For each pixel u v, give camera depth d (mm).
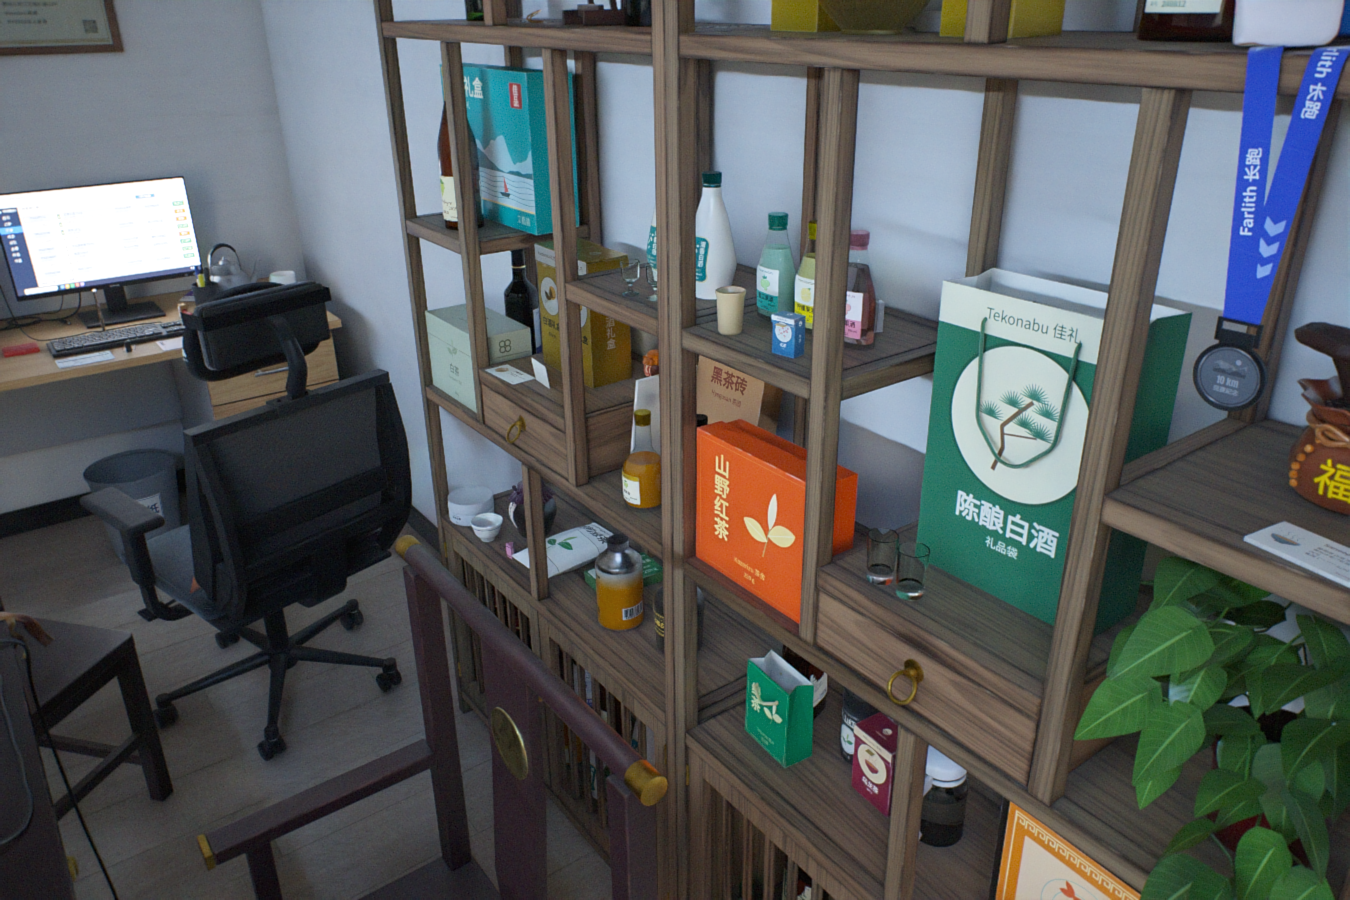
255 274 3512
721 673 1830
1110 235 1195
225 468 2161
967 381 1186
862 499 1654
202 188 3554
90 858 2211
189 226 3365
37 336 3142
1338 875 996
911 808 1273
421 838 2245
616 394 1867
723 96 1683
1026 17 1016
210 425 2085
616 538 1925
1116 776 1121
